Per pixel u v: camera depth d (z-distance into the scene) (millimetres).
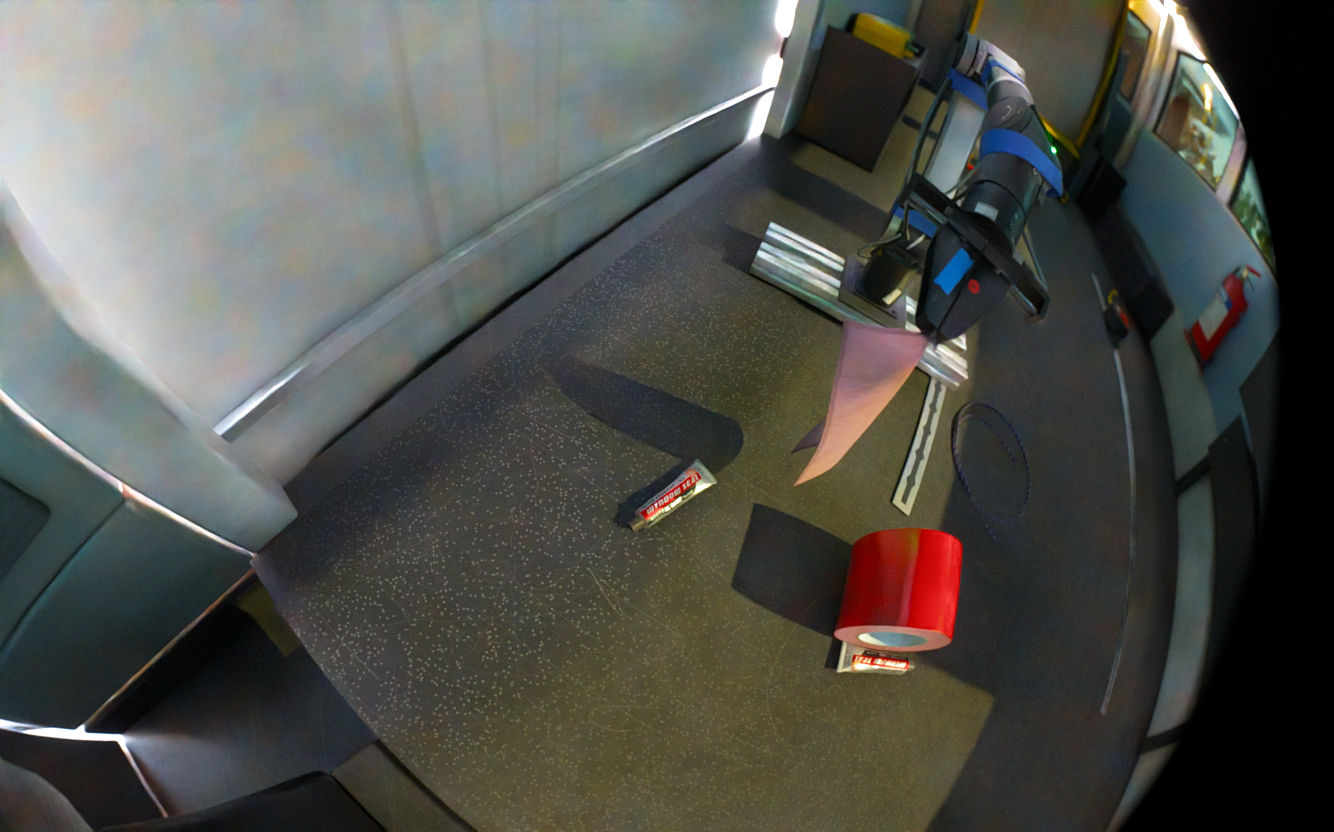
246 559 431
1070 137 1172
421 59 328
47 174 147
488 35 357
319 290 406
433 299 547
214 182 262
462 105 395
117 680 306
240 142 260
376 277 455
